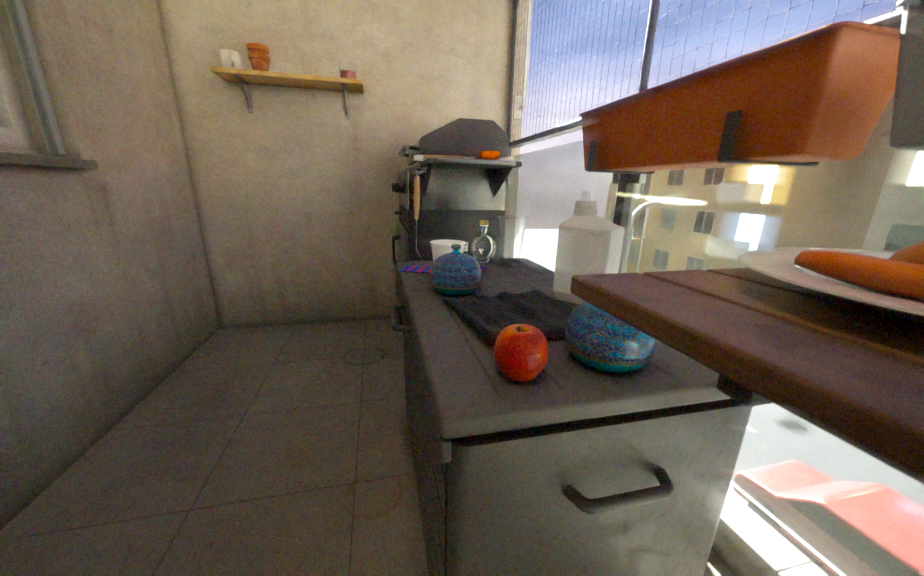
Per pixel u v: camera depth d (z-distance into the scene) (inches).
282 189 74.24
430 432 22.61
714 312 7.89
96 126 46.46
